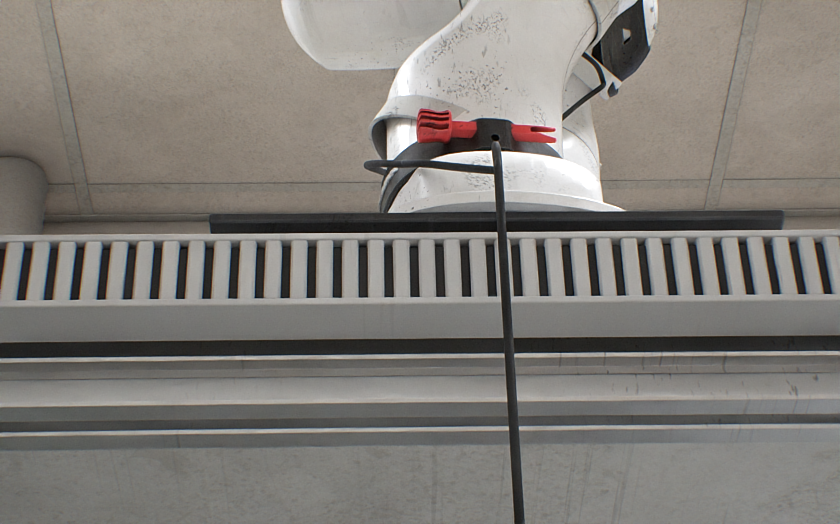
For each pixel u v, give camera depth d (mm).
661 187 3632
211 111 3433
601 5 1231
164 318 915
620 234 940
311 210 3662
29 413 925
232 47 3305
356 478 1061
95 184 3582
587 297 915
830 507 1099
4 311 907
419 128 1101
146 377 942
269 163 3550
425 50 1183
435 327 927
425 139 1102
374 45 1272
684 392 932
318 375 945
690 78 3397
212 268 926
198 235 933
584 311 920
